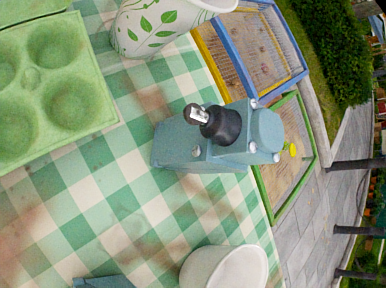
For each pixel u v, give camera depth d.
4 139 0.136
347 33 1.663
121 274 0.177
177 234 0.218
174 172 0.222
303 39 2.024
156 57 0.220
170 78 0.228
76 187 0.170
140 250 0.196
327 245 2.263
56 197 0.160
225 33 0.440
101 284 0.153
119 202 0.189
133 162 0.200
